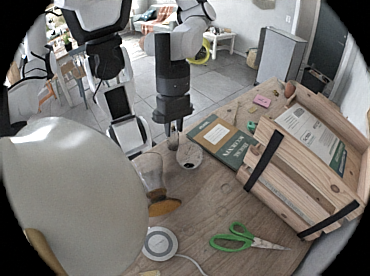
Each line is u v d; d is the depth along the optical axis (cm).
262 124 32.7
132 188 10.4
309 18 245.8
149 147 84.6
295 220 35.4
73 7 27.7
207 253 35.6
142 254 34.8
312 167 26.3
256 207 43.8
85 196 6.9
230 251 34.8
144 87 217.5
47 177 5.4
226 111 71.2
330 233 29.3
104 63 51.6
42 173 5.2
